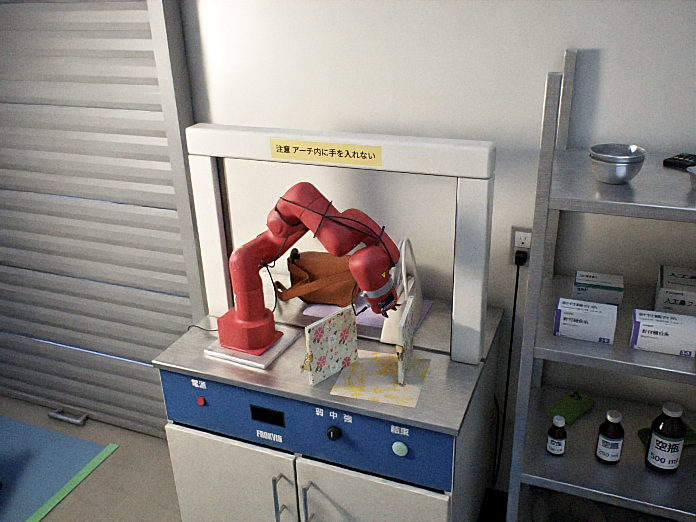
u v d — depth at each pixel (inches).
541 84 66.49
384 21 69.99
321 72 74.98
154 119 83.62
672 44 60.77
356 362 67.52
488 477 88.72
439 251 78.21
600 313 59.34
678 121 63.09
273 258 69.13
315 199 58.77
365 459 63.44
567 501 76.16
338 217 57.56
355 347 67.02
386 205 78.48
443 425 57.90
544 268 72.60
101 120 86.92
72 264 99.54
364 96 74.15
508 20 65.30
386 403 61.07
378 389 63.08
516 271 75.48
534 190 71.00
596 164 55.62
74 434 107.42
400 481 87.70
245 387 65.25
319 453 65.50
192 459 72.21
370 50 71.81
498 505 89.71
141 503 92.93
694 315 61.34
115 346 102.65
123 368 103.45
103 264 97.29
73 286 100.87
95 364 105.70
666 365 56.40
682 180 56.53
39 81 89.13
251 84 78.98
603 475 65.26
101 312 100.77
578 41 63.66
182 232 87.25
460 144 58.52
